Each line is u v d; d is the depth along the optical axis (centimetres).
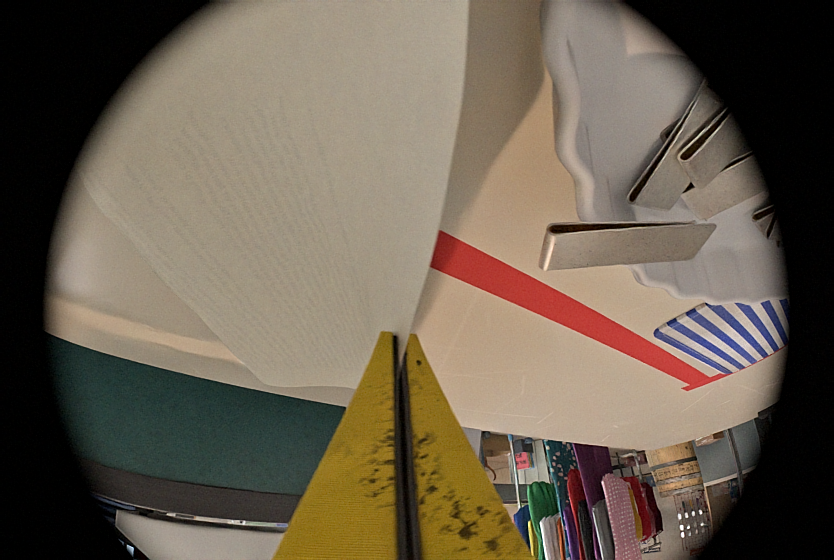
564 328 23.4
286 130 9.8
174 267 13.3
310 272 14.7
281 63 8.3
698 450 255.7
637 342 25.4
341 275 13.6
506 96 10.4
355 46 6.7
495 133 11.5
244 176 11.2
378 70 6.5
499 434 310.3
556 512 214.1
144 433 37.4
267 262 14.2
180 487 36.6
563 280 18.7
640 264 12.0
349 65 7.1
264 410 47.4
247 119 9.7
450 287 19.2
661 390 36.0
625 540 162.3
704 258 14.8
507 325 22.9
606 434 54.8
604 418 45.3
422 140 6.3
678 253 10.7
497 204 14.2
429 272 18.1
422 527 5.0
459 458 6.1
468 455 6.2
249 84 8.9
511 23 8.5
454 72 5.1
